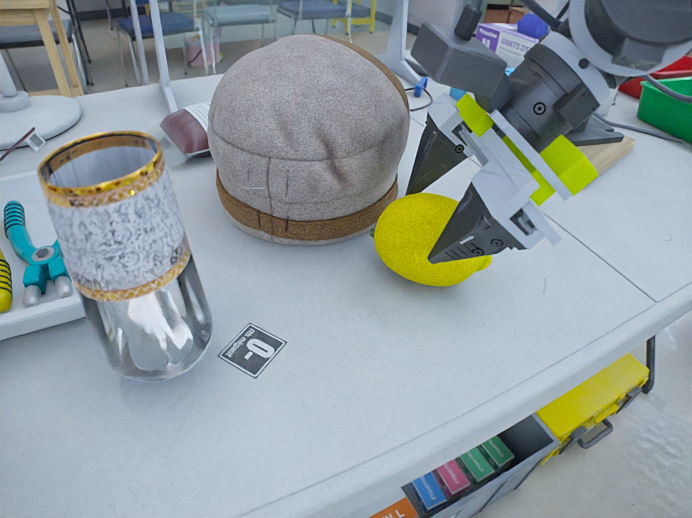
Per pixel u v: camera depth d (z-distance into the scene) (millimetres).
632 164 590
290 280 360
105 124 581
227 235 400
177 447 242
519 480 885
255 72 338
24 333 290
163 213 207
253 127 328
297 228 378
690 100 375
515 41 866
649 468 979
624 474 967
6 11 1389
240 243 392
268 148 331
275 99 324
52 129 535
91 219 181
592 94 245
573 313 349
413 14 4350
